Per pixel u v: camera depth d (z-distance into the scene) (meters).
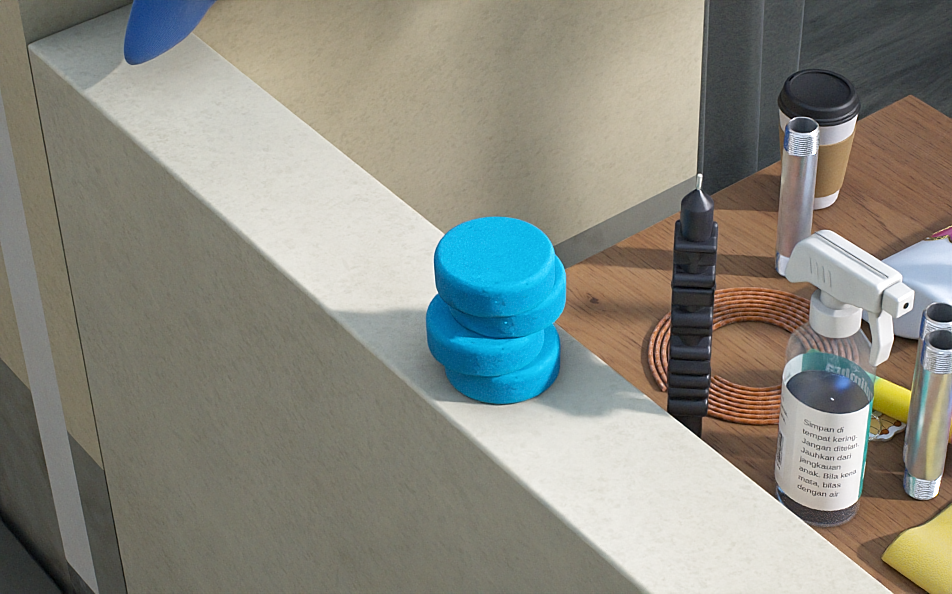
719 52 2.779
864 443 1.492
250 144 1.733
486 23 2.189
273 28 2.019
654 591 1.356
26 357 2.232
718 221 1.805
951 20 3.410
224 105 1.776
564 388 1.503
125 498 2.154
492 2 2.179
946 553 1.488
